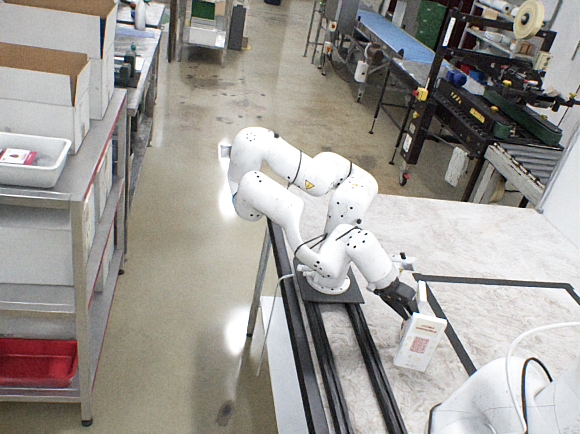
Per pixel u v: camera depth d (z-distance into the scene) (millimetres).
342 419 1055
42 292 1554
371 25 5901
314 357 1229
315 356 1232
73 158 1493
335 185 1388
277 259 1577
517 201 4229
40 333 1866
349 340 1302
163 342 2204
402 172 3999
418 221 1920
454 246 1812
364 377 1204
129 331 2219
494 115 3219
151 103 3602
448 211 2041
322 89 5884
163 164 3590
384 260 1142
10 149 1371
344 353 1260
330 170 1303
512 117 3587
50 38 1576
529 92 3106
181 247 2809
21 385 1700
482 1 6514
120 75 2334
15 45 1506
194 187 3398
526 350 1399
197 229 2987
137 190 3227
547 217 2162
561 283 1736
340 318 1368
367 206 1283
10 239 1474
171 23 5429
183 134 4086
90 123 1718
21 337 1864
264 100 5166
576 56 5237
